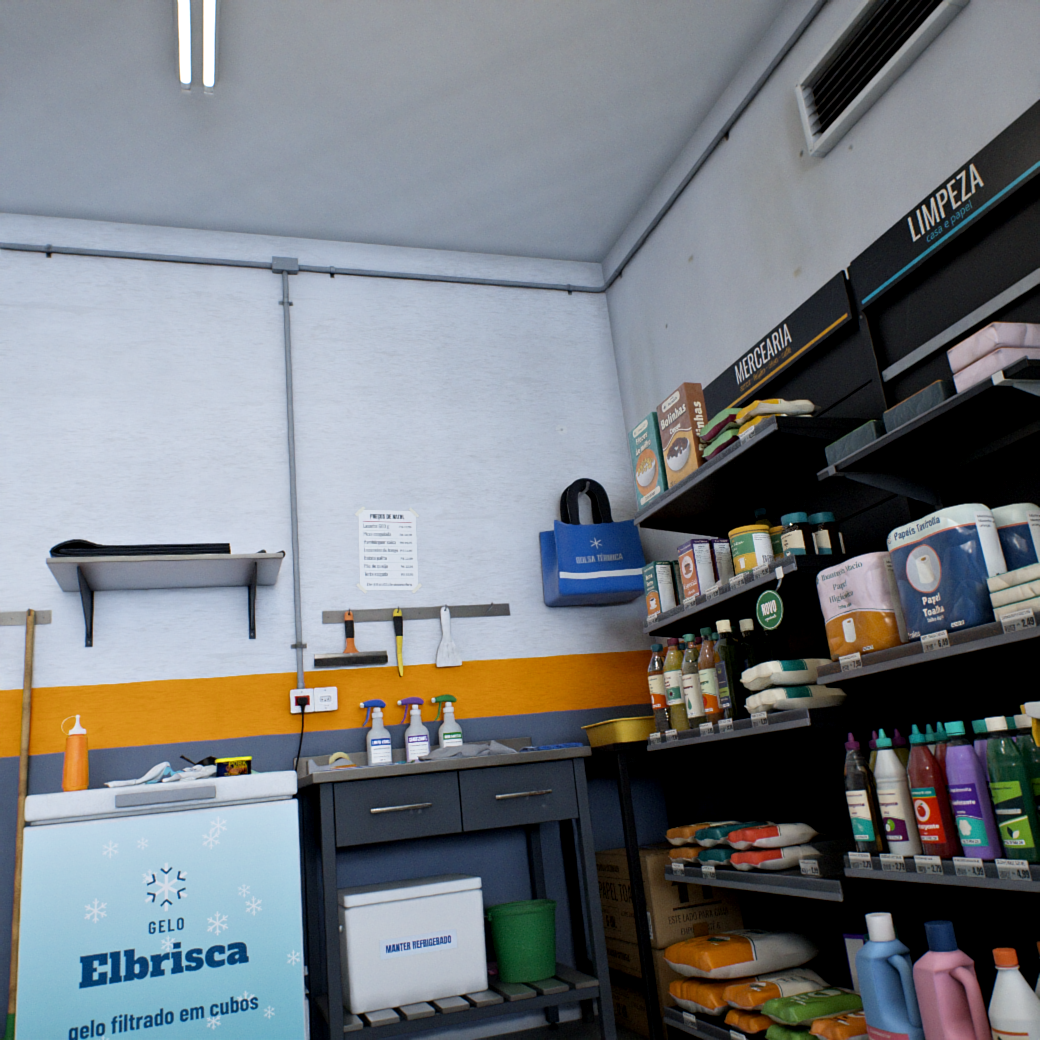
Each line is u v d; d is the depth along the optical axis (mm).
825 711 2029
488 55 2854
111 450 3199
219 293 3490
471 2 2656
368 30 2714
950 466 2117
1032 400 1769
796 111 2743
